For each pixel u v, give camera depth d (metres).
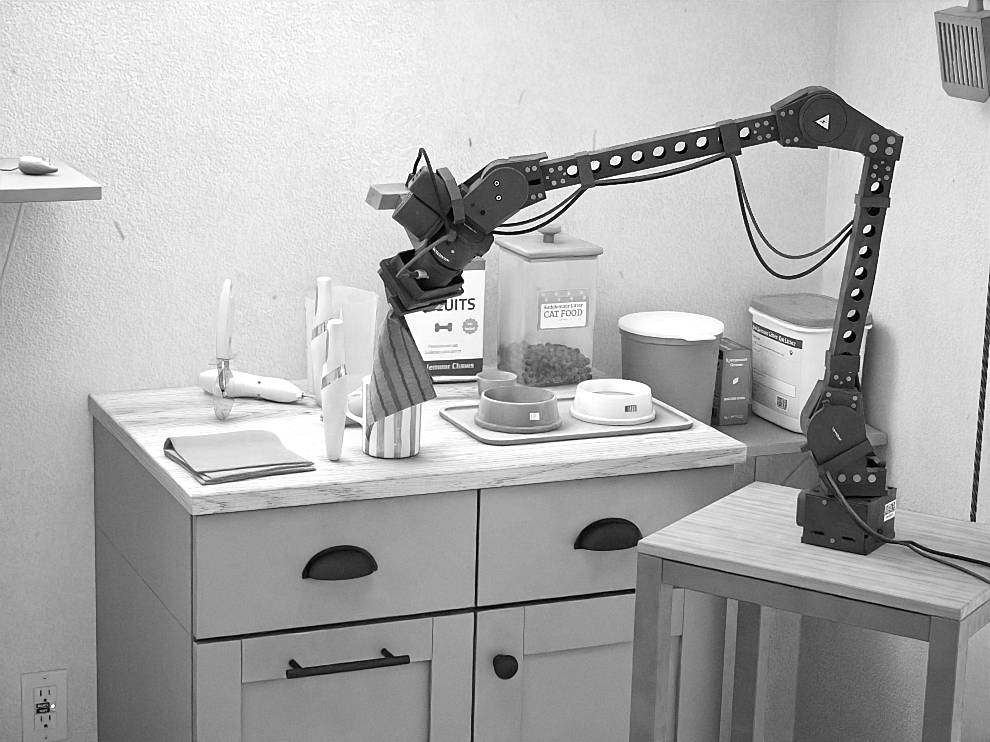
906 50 3.503
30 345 3.262
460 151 3.461
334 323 2.940
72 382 3.299
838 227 3.719
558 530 3.057
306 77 3.336
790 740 3.966
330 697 2.985
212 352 3.375
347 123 3.378
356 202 3.412
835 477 2.830
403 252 2.805
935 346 3.485
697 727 3.222
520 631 3.069
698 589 2.829
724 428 3.607
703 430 3.197
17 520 3.313
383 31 3.367
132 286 3.302
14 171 3.063
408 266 2.746
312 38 3.326
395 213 2.762
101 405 3.241
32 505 3.317
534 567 3.055
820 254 3.763
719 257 3.687
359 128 3.387
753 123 2.748
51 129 3.203
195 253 3.329
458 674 3.046
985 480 3.388
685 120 3.604
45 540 3.337
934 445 3.506
